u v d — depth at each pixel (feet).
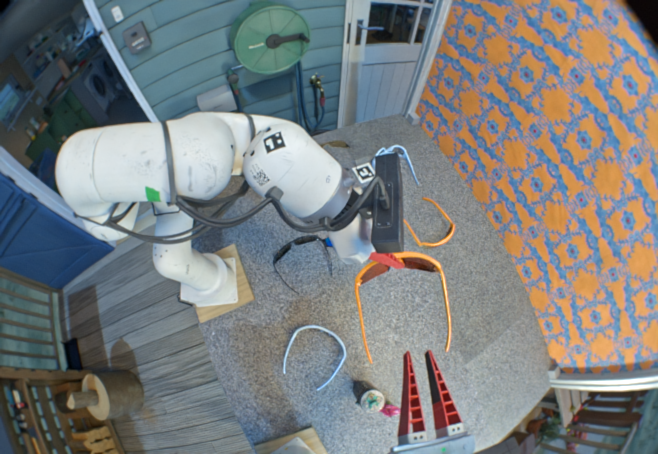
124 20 1.394
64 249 3.815
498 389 1.837
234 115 0.781
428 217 2.429
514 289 2.167
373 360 2.000
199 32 2.209
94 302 4.728
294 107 4.402
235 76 2.750
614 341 0.940
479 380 1.888
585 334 1.339
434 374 0.868
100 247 4.658
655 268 0.476
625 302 0.830
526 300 2.121
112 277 4.963
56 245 3.588
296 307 2.153
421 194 2.517
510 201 2.022
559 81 0.879
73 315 4.581
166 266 1.298
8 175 1.566
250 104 3.898
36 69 2.715
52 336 3.906
